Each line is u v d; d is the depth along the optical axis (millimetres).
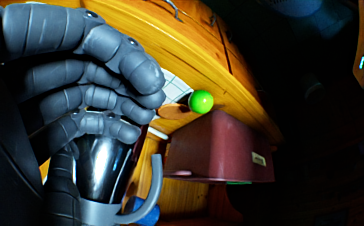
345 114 545
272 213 1306
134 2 187
